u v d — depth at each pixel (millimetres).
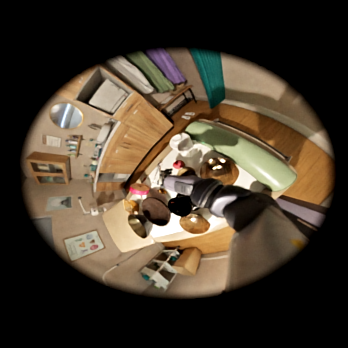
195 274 394
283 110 301
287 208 192
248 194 63
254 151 195
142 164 1695
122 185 1863
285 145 464
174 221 405
